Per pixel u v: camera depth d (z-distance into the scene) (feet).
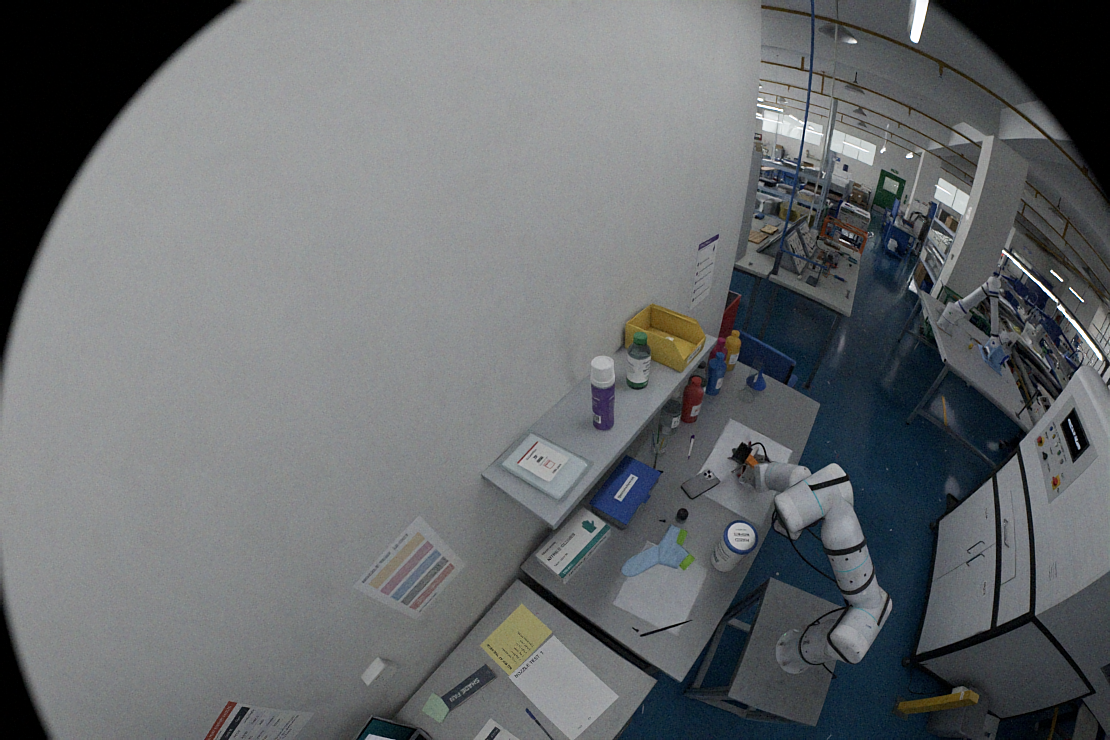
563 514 2.433
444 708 3.213
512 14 0.629
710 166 2.742
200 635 1.053
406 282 1.376
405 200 1.108
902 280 14.941
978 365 6.143
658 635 3.517
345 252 1.053
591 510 4.361
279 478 1.297
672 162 2.281
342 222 0.959
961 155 6.894
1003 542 3.413
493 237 1.600
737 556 3.408
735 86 2.070
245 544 1.231
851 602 2.428
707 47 1.437
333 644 2.052
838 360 9.833
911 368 9.799
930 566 5.912
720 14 1.112
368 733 2.556
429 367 1.773
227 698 1.260
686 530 4.150
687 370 3.161
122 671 0.525
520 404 2.617
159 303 0.495
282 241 0.806
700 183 2.803
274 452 1.224
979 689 3.442
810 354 9.960
